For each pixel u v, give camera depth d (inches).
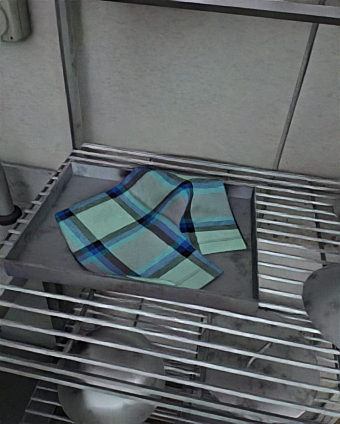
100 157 30.45
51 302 42.34
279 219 32.62
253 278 19.61
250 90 26.30
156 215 22.50
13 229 22.07
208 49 25.17
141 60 26.46
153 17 24.62
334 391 15.69
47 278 18.89
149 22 24.85
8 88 29.82
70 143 31.88
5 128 32.22
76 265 19.93
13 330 53.19
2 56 28.26
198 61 25.77
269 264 21.04
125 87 27.89
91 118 30.03
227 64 25.53
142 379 28.43
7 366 16.65
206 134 28.95
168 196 23.26
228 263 20.64
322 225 32.16
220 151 29.62
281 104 26.49
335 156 28.12
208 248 21.32
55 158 33.16
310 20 6.22
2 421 45.47
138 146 30.77
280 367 31.57
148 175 25.03
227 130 28.43
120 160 30.26
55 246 20.92
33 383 49.22
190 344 47.04
